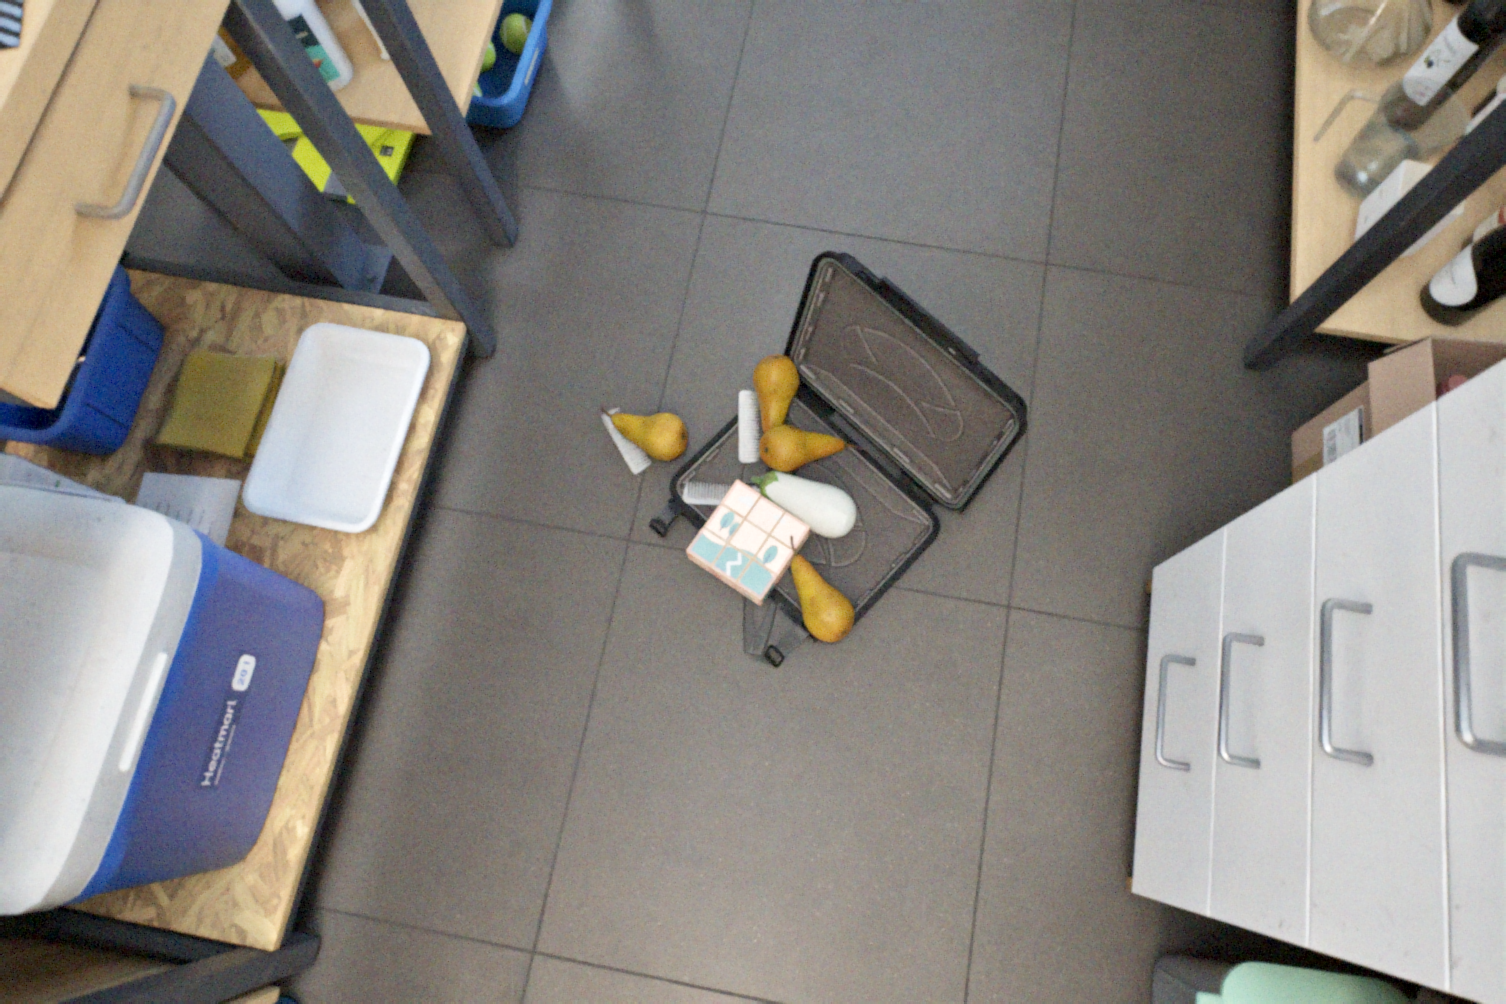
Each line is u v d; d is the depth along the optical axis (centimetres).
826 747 136.3
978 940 128.5
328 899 131.6
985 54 171.2
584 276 159.5
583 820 134.0
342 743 127.4
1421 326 136.3
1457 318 136.6
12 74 63.0
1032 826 132.6
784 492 139.7
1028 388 152.0
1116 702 137.3
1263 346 145.6
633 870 131.9
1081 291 156.9
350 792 135.7
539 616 142.7
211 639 103.3
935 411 133.7
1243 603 103.9
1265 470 147.2
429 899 131.3
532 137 167.9
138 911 118.5
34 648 91.4
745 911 130.1
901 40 172.5
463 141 135.8
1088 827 132.4
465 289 159.3
